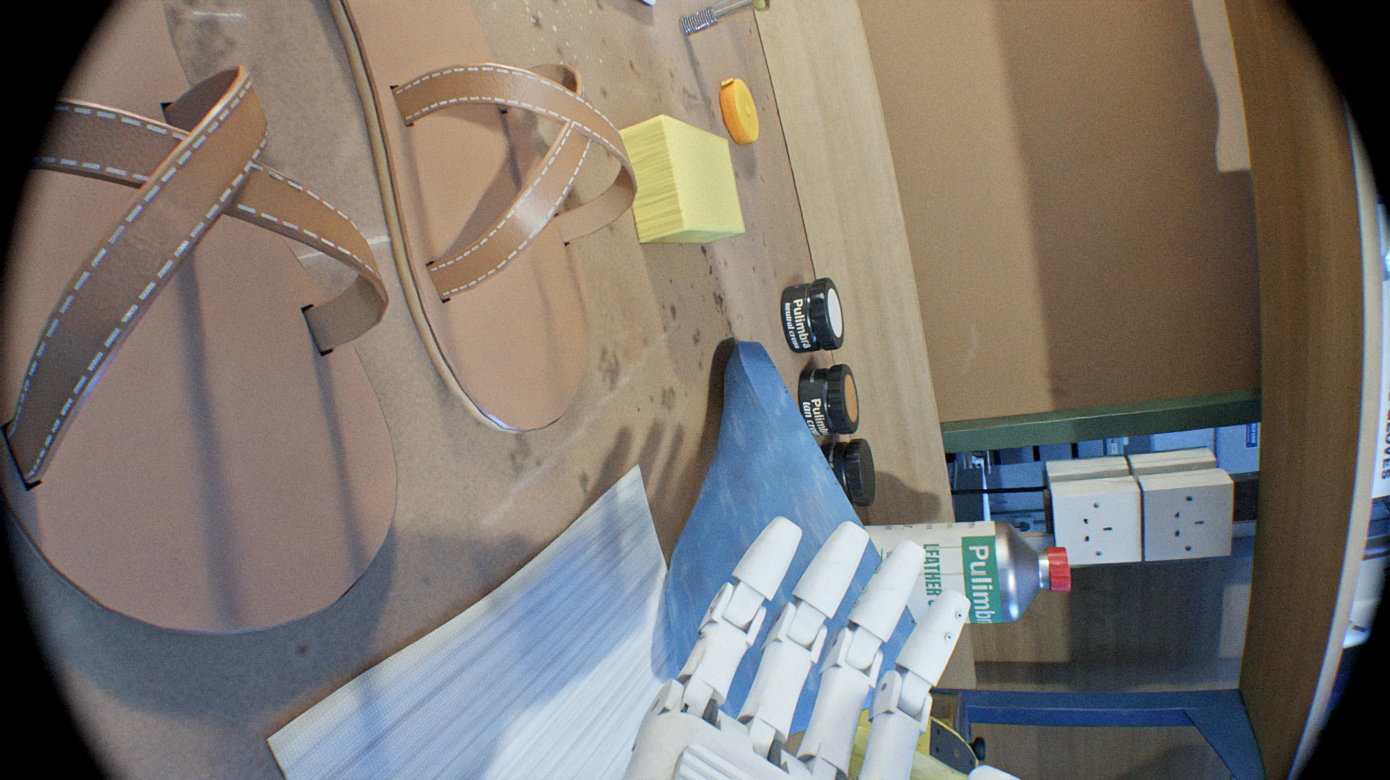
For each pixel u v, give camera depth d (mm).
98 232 113
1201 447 628
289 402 151
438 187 204
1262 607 554
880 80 645
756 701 164
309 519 152
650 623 298
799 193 638
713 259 425
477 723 198
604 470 282
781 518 190
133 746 110
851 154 604
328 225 116
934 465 686
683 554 318
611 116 326
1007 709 725
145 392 120
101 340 80
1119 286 624
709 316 407
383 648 173
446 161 208
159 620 117
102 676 108
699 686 158
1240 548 632
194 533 126
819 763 157
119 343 81
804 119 609
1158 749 788
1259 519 556
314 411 157
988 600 494
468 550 207
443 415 205
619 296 312
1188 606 707
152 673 119
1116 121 572
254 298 145
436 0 209
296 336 154
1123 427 644
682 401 358
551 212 186
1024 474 2992
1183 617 714
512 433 231
